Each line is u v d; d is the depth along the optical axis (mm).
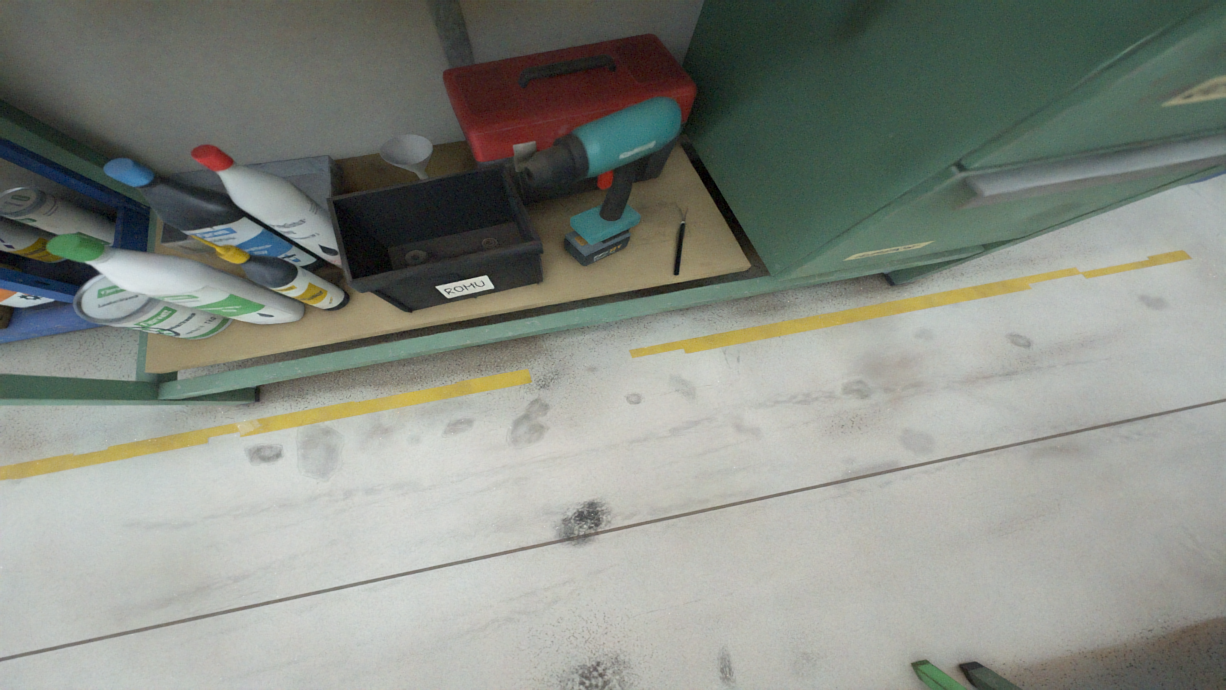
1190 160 286
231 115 555
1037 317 728
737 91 472
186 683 541
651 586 577
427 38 500
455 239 572
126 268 338
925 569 580
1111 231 796
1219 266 762
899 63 291
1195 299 737
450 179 449
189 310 471
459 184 462
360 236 476
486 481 634
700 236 572
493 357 713
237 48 468
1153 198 825
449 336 542
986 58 243
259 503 626
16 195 574
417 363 711
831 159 375
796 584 575
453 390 690
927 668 525
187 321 476
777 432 657
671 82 441
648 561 589
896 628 554
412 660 548
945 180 288
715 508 614
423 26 484
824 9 334
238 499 629
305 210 419
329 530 610
